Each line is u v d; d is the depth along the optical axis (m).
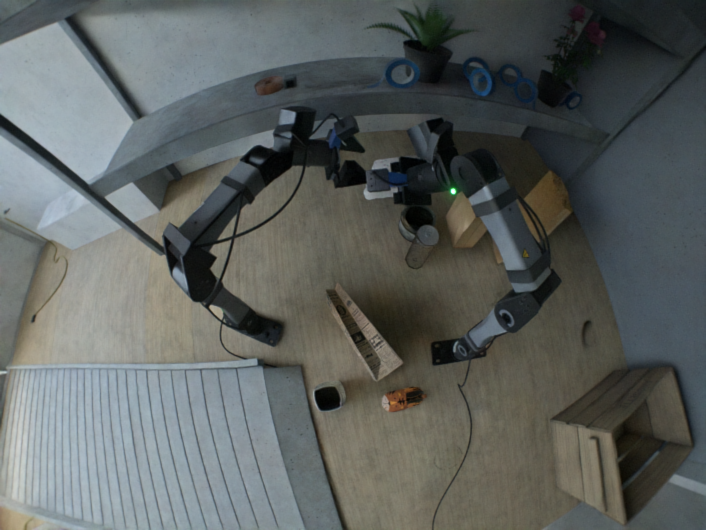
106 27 0.277
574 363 0.671
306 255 0.819
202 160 0.945
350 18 0.516
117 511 0.366
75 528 0.285
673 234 0.424
